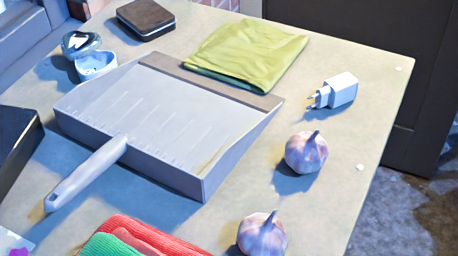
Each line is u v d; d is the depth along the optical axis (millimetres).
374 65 767
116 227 547
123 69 757
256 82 724
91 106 717
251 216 534
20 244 560
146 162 605
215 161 577
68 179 551
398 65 766
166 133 673
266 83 724
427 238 1641
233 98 714
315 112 697
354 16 1502
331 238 554
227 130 673
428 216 1702
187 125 681
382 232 1666
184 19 874
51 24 916
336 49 799
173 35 841
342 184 607
